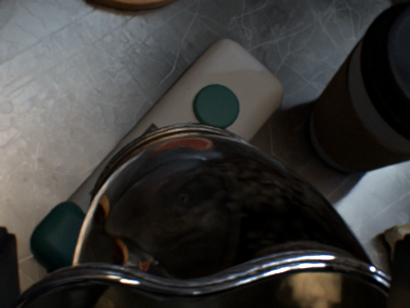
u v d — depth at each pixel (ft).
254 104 1.180
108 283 0.400
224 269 0.462
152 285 0.406
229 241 0.488
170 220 0.515
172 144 0.631
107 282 0.400
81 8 1.261
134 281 0.401
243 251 0.480
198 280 0.429
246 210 0.518
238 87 1.181
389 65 0.958
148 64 1.262
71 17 1.253
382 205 1.295
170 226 0.509
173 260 0.473
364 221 1.280
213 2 1.321
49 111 1.203
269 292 0.741
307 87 1.320
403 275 0.483
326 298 0.684
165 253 0.482
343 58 1.352
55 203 1.167
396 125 0.982
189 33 1.294
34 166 1.175
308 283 0.709
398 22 0.981
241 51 1.203
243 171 0.563
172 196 0.540
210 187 0.541
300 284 0.717
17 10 1.234
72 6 1.258
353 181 1.294
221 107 1.151
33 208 1.157
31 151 1.180
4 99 1.191
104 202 0.592
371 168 1.194
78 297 0.440
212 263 0.467
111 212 0.565
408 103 0.949
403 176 1.319
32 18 1.236
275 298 0.734
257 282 0.454
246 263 0.464
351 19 1.378
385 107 0.977
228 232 0.496
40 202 1.162
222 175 0.555
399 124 0.977
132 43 1.266
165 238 0.498
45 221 1.061
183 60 1.279
